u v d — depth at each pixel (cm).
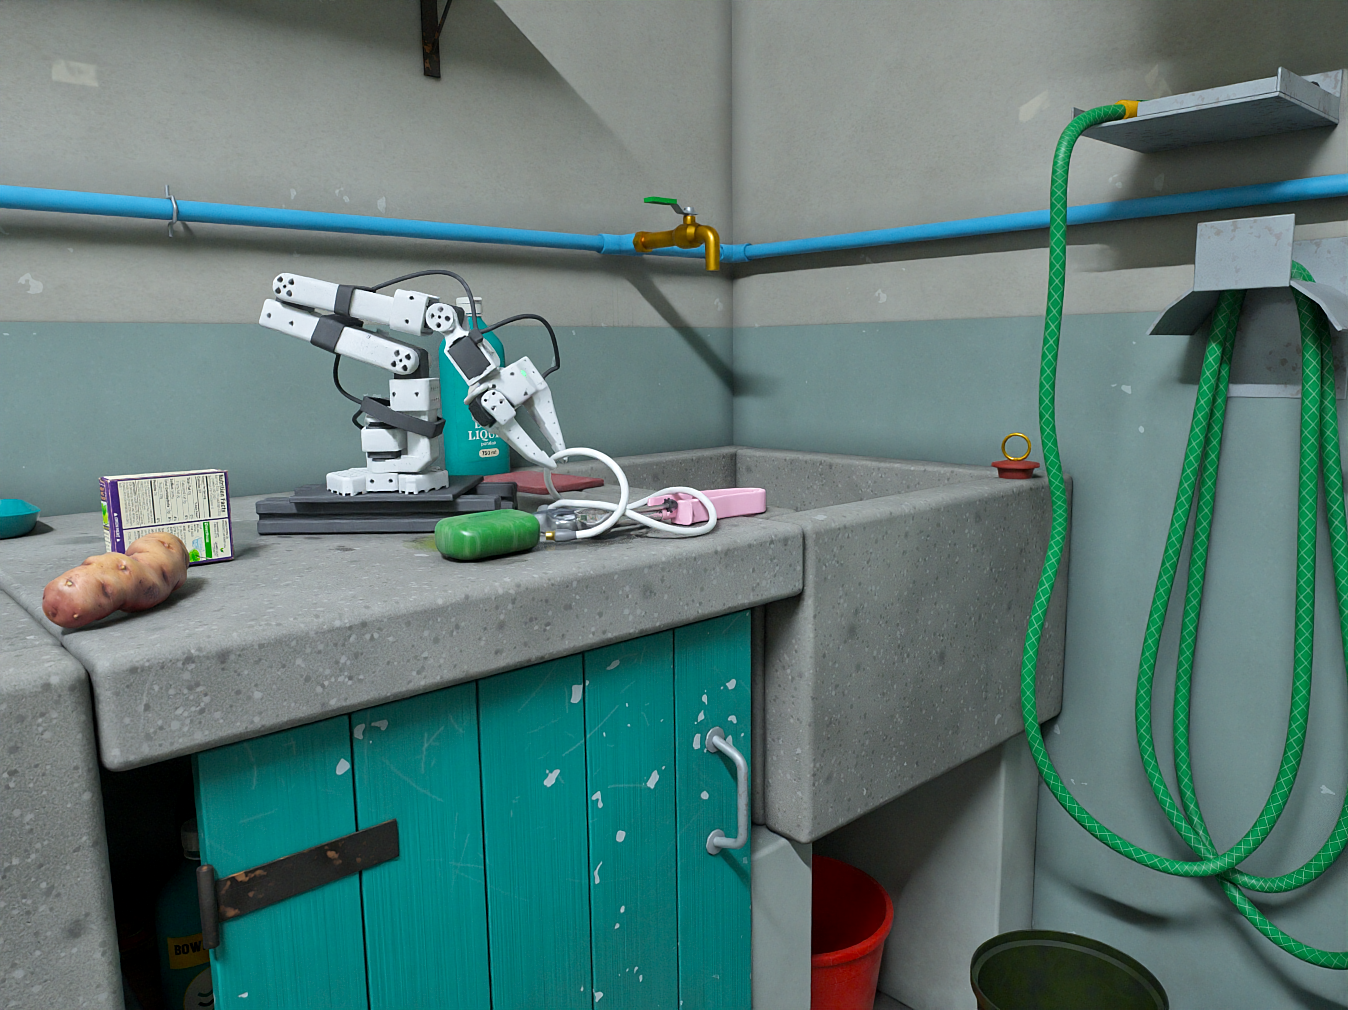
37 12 100.8
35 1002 54.2
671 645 86.7
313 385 123.5
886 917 130.1
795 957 104.9
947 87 137.2
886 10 142.8
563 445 92.2
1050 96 126.8
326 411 125.0
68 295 105.2
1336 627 109.9
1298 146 107.6
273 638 60.9
